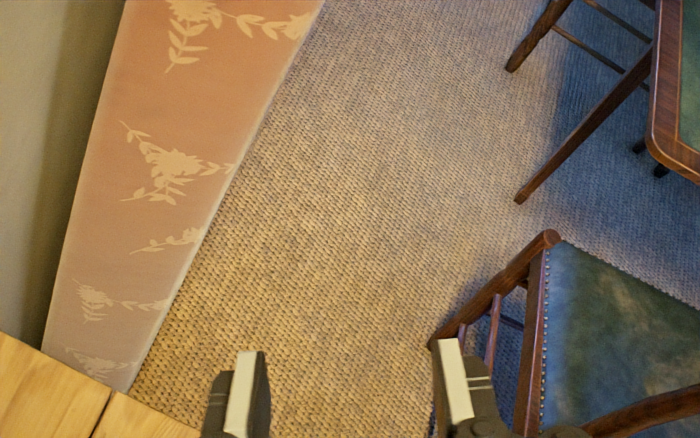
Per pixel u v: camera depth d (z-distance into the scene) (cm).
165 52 57.7
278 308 164.6
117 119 63.9
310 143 188.5
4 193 64.8
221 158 67.4
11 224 71.5
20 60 53.5
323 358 162.5
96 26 67.9
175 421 66.3
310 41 204.9
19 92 56.6
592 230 206.0
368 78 205.2
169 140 65.3
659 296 136.9
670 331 133.8
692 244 217.2
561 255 135.0
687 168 115.8
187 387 149.7
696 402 82.3
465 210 194.5
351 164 189.5
